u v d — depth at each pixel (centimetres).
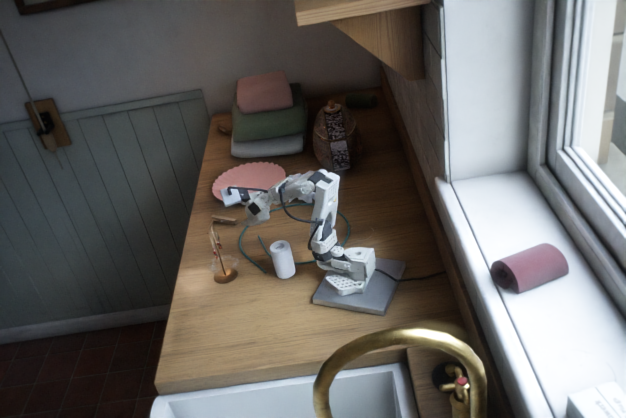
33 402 242.2
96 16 196.4
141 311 266.5
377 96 205.4
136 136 220.4
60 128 215.9
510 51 104.1
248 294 133.1
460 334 113.6
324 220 120.6
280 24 199.7
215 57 205.2
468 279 109.3
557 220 102.8
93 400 237.8
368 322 120.1
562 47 94.2
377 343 70.8
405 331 70.8
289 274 134.9
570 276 91.5
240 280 137.5
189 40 201.7
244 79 189.6
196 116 216.5
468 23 101.2
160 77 208.6
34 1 192.4
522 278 89.0
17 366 260.8
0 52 201.9
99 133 218.9
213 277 140.0
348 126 165.4
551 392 75.7
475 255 99.0
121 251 249.0
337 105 169.6
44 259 250.0
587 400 70.2
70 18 196.5
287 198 122.3
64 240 244.9
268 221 155.0
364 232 144.4
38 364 259.6
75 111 213.7
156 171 228.5
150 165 227.0
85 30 198.8
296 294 130.4
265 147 181.2
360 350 71.3
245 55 205.2
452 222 108.0
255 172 175.9
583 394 70.9
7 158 223.4
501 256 97.8
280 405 119.3
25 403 242.7
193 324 128.1
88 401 237.8
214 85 210.8
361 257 122.9
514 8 100.0
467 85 107.4
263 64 207.1
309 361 114.6
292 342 119.1
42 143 219.0
